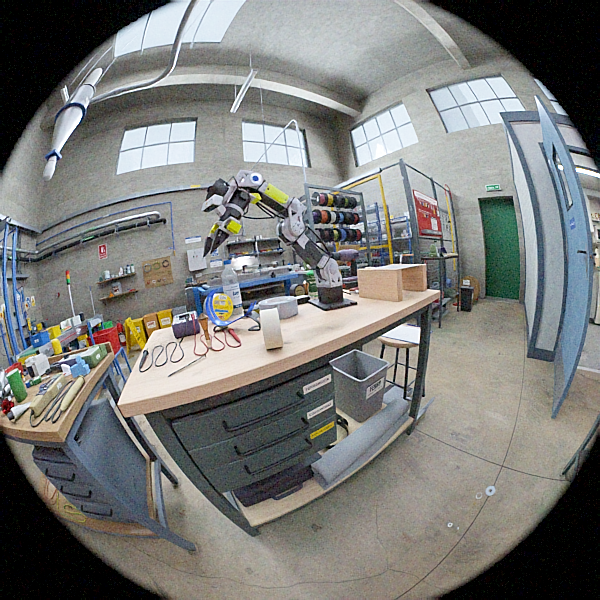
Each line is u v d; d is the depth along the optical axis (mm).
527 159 623
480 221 2778
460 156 2592
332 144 5322
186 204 3588
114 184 2575
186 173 3441
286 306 644
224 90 3019
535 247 1019
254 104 3829
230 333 555
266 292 4808
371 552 300
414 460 730
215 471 349
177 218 3539
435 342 1957
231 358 396
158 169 3075
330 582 179
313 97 3461
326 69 2663
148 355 432
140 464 496
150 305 3457
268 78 2647
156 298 3516
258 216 4477
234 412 368
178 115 2910
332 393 507
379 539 357
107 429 402
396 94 2979
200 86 2571
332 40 1587
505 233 2506
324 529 466
